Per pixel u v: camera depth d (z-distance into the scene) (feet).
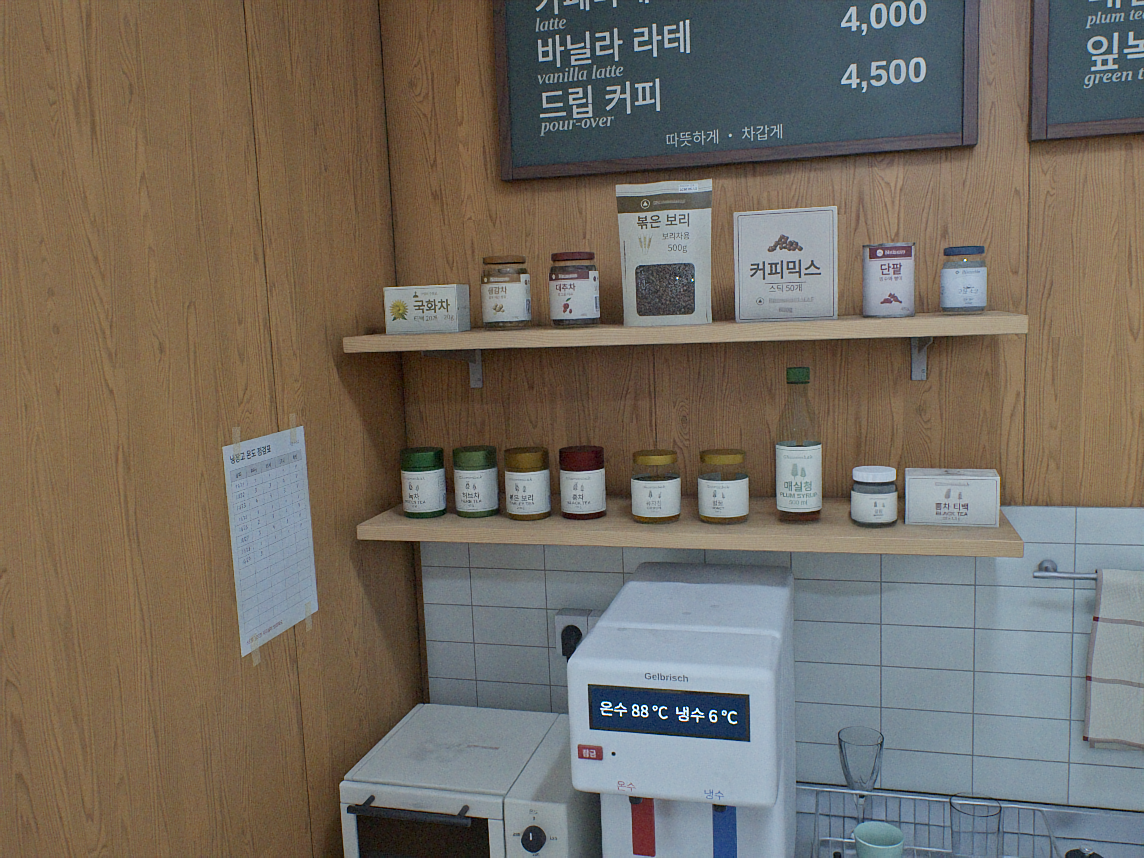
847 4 5.135
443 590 6.272
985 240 5.196
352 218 5.560
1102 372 5.137
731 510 5.008
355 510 5.581
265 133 4.725
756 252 4.861
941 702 5.552
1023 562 5.333
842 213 5.364
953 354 5.316
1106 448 5.183
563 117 5.606
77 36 3.566
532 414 5.992
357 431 5.608
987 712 5.493
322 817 5.216
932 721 5.580
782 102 5.286
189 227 4.173
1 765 3.232
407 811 4.673
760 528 4.925
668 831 4.550
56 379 3.464
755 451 5.668
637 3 5.411
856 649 5.636
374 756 5.154
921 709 5.587
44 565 3.409
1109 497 5.212
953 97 5.065
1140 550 5.172
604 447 5.902
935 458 5.415
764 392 5.608
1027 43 5.016
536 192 5.793
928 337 4.699
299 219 5.018
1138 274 5.030
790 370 4.927
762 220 4.832
